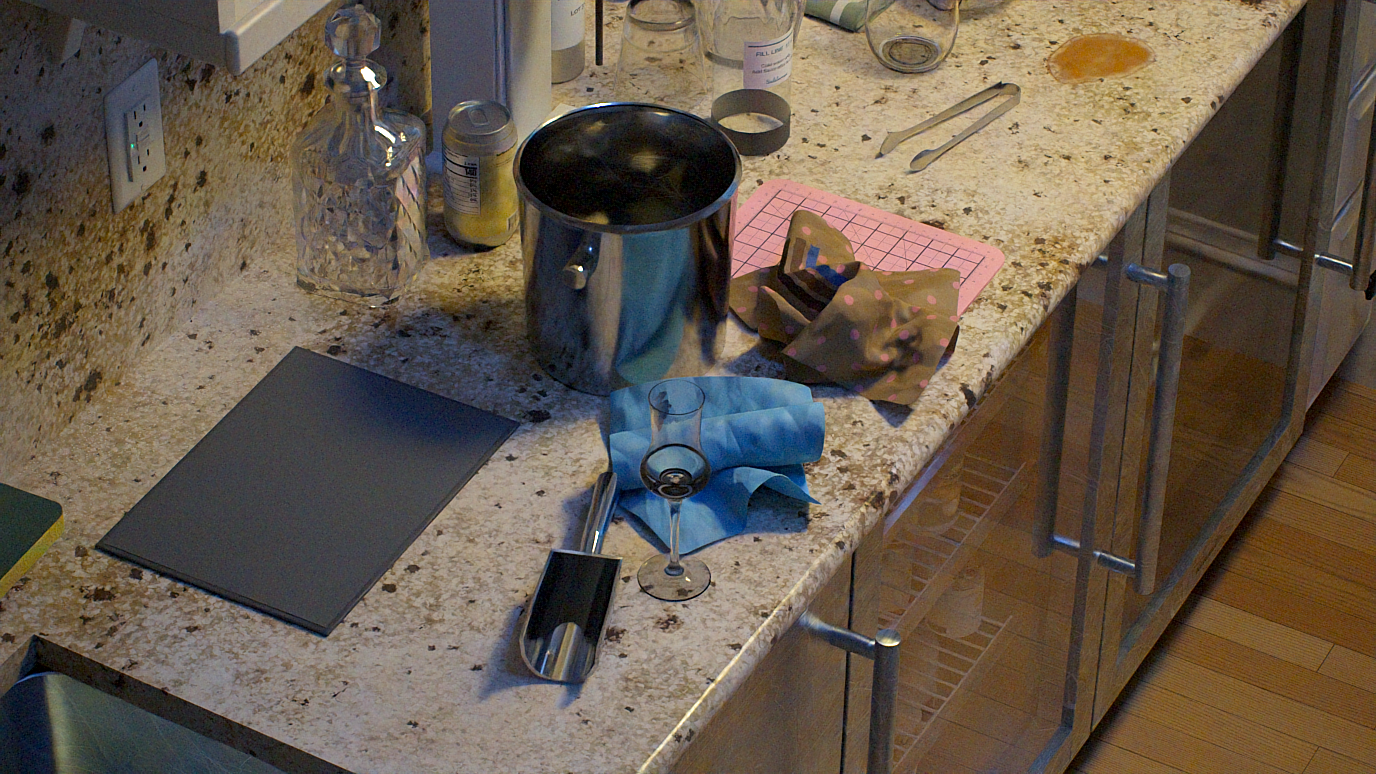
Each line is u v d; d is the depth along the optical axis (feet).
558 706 9.118
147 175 9.891
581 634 9.312
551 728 9.054
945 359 10.260
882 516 9.823
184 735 9.205
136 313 10.100
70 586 9.445
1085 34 11.613
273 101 10.391
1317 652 13.839
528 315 10.164
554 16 11.179
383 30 10.818
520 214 9.959
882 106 11.267
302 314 10.386
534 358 10.238
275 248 10.637
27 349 9.669
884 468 9.875
